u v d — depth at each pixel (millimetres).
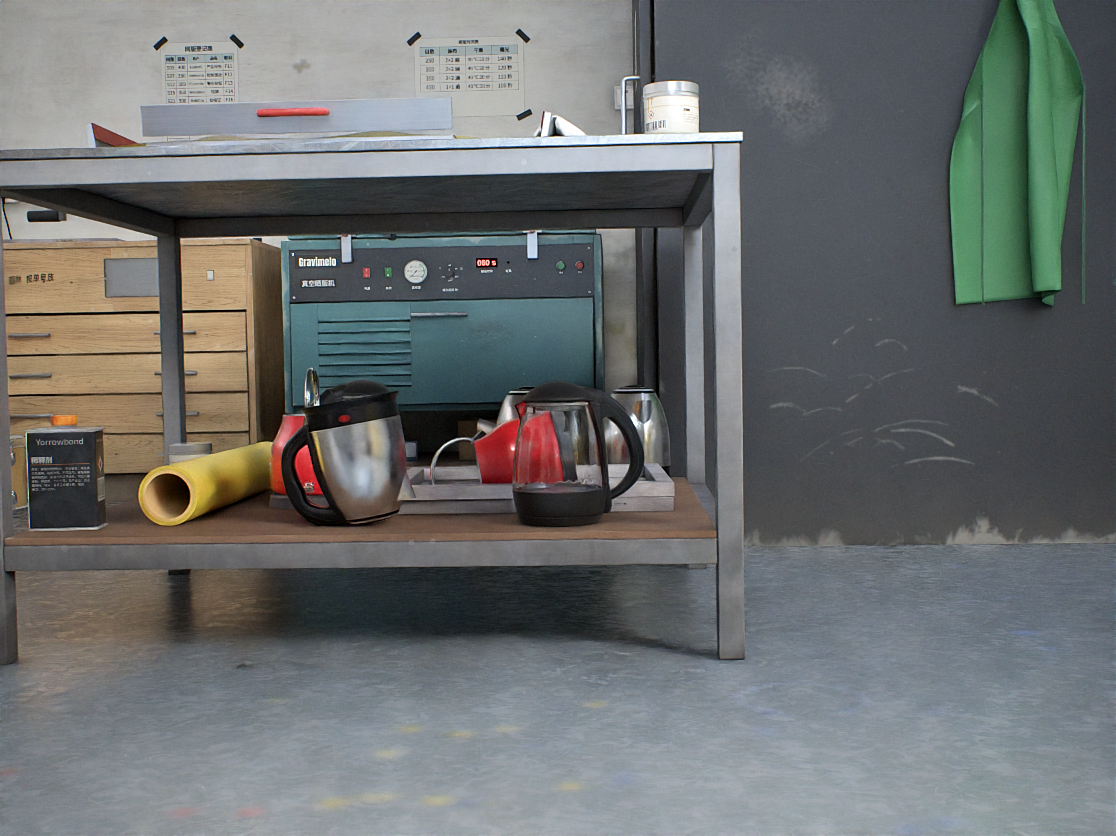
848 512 3162
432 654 2074
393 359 4230
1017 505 3144
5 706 1802
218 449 4390
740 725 1648
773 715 1691
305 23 5051
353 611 2441
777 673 1912
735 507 1988
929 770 1459
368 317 4227
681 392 3165
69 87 5103
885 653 2027
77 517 2124
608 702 1768
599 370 4220
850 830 1280
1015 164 3100
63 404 4406
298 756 1551
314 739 1619
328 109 2077
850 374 3145
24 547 2039
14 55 5106
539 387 2086
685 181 2399
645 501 2239
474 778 1458
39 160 2008
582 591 2607
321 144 1983
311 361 4242
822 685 1839
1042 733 1591
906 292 3130
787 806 1351
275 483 2383
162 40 5076
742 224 3139
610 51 5007
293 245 4242
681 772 1467
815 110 3118
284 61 5062
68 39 5094
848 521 3163
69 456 2118
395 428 2094
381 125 2082
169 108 2090
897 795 1378
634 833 1282
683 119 2067
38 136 5118
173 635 2253
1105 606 2365
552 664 1992
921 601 2442
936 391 3139
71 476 2120
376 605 2496
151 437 4398
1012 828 1278
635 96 3761
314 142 1984
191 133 2097
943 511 3152
